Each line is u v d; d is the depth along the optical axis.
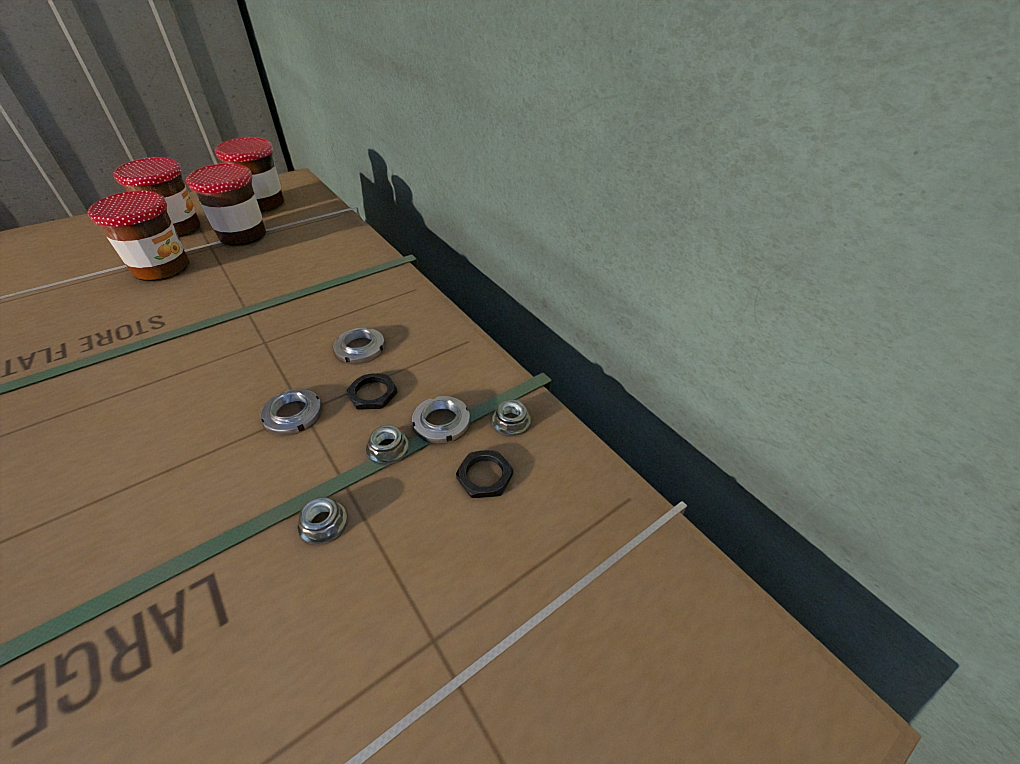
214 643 0.345
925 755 0.432
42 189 1.222
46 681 0.326
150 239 0.628
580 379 0.652
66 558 0.386
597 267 0.533
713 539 0.556
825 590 0.451
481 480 0.449
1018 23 0.224
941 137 0.262
